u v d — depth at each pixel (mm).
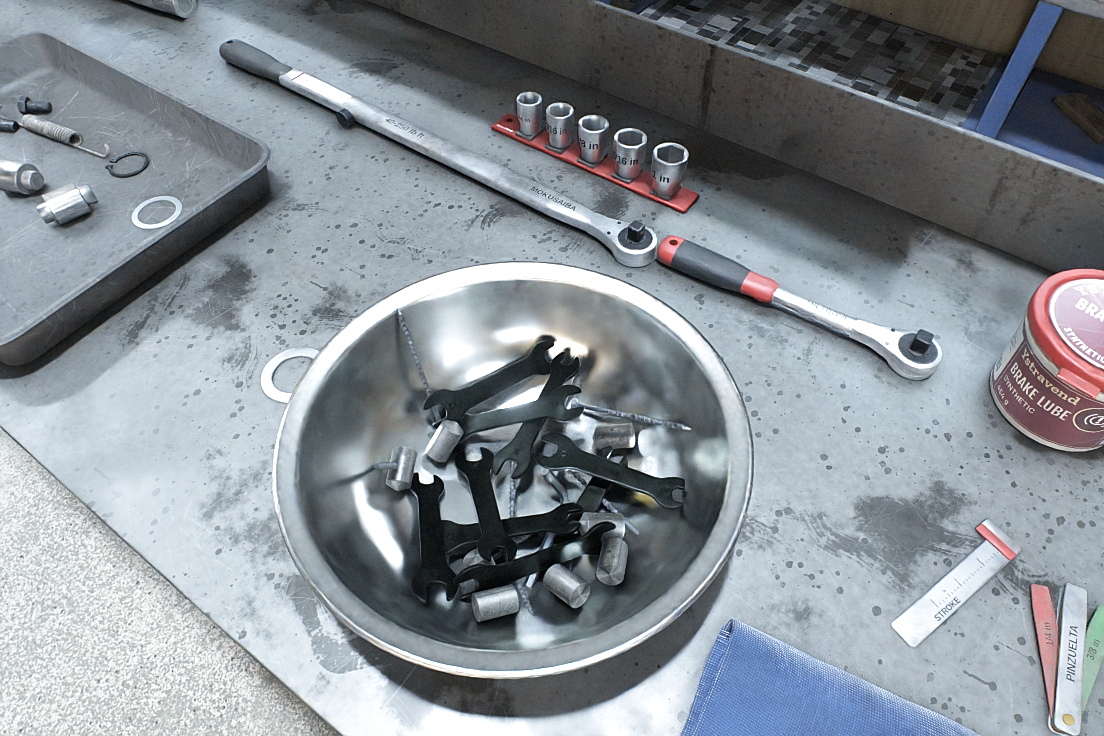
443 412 575
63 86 871
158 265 677
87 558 1461
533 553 479
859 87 2113
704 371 507
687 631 486
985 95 2097
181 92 865
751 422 584
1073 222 642
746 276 653
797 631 485
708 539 433
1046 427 555
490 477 534
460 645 407
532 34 864
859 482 552
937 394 600
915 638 480
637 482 512
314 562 422
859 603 496
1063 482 551
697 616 492
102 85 848
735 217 728
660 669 471
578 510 505
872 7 2401
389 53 912
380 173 771
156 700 1300
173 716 1285
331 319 650
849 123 707
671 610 403
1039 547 519
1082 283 549
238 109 843
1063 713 445
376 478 530
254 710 1292
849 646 479
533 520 504
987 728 448
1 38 947
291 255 698
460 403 559
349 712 456
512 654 392
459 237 712
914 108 2051
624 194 749
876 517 534
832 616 491
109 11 985
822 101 708
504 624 467
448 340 573
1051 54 2184
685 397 527
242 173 765
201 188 754
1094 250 647
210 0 999
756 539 525
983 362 620
